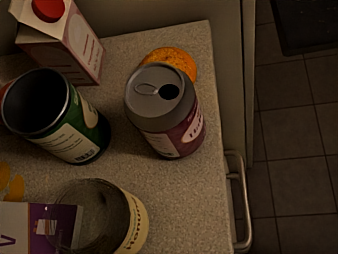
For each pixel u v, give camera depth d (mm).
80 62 397
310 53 1369
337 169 1189
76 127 344
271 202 1199
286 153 1249
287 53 1389
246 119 817
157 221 368
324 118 1263
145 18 473
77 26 389
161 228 364
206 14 469
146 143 404
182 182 377
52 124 314
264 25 1465
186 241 353
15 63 498
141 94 298
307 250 1120
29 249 372
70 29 375
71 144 356
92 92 448
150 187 383
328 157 1210
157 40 454
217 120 394
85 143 371
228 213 355
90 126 367
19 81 346
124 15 466
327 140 1232
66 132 336
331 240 1114
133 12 461
